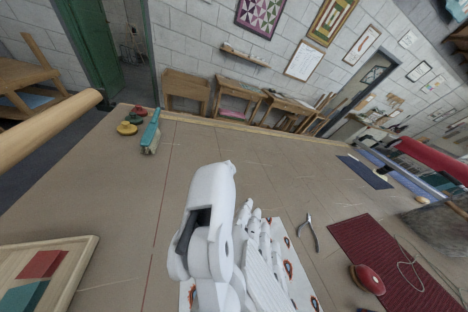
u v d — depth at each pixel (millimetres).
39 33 1371
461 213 471
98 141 425
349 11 1684
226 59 1858
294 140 949
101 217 282
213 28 1584
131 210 309
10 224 235
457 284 438
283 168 636
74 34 1432
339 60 2161
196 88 1668
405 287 372
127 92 2440
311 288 302
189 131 626
